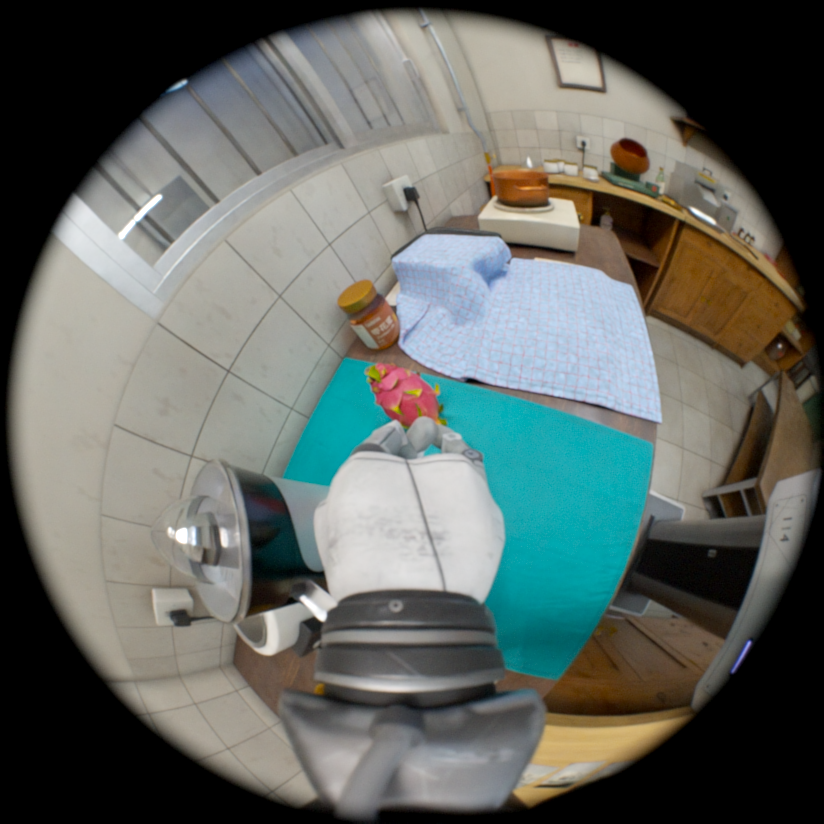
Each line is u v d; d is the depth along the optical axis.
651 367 0.230
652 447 0.200
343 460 0.364
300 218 0.252
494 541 0.071
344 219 0.322
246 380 0.293
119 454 0.114
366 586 0.053
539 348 0.298
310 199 0.243
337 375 0.450
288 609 0.202
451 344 0.377
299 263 0.296
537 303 0.329
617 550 0.175
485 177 0.730
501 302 0.357
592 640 0.294
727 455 0.420
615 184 0.403
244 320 0.257
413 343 0.395
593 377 0.253
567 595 0.179
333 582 0.059
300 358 0.376
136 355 0.125
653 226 0.508
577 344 0.278
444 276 0.352
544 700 0.117
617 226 0.774
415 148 0.339
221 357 0.243
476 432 0.308
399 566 0.055
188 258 0.155
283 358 0.344
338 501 0.075
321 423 0.415
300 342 0.364
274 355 0.326
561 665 0.129
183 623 0.133
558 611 0.174
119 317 0.086
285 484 0.179
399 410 0.281
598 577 0.172
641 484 0.192
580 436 0.252
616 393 0.240
